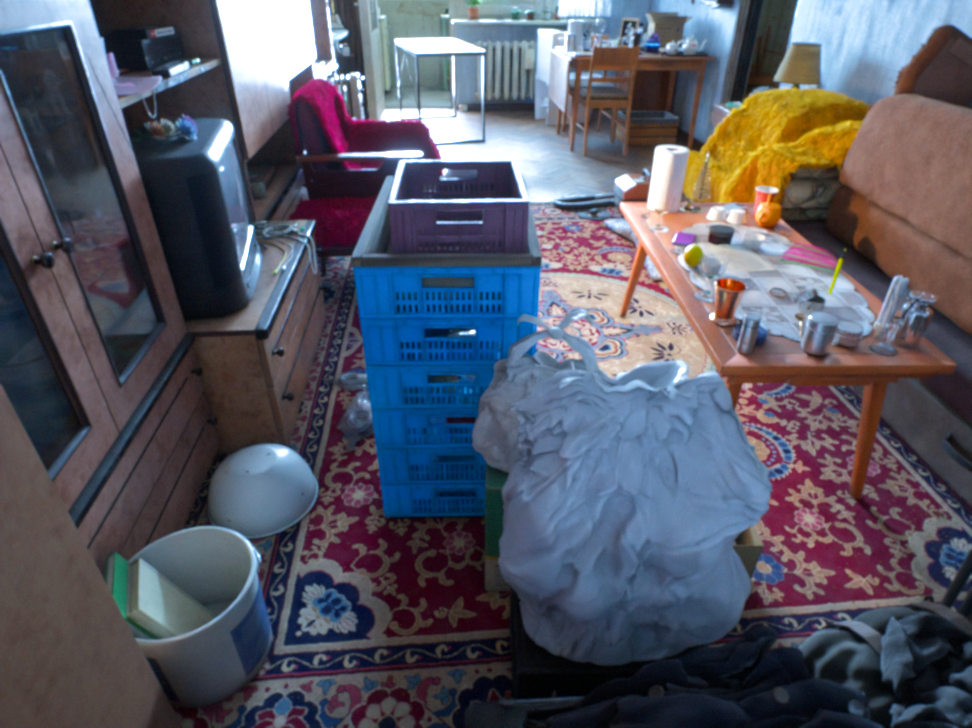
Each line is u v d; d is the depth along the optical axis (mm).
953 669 884
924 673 881
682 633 1071
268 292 1906
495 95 6608
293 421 2048
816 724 725
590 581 955
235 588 1451
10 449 726
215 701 1269
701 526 907
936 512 1743
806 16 3747
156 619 1175
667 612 1035
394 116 6496
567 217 3828
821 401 2197
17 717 715
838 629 1025
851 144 2494
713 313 1694
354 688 1305
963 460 1681
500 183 1547
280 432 1913
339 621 1440
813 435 2035
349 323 2659
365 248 1319
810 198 2585
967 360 1739
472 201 1246
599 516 924
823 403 2187
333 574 1553
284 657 1362
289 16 3070
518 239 1298
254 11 2457
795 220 2726
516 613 1236
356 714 1258
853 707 763
